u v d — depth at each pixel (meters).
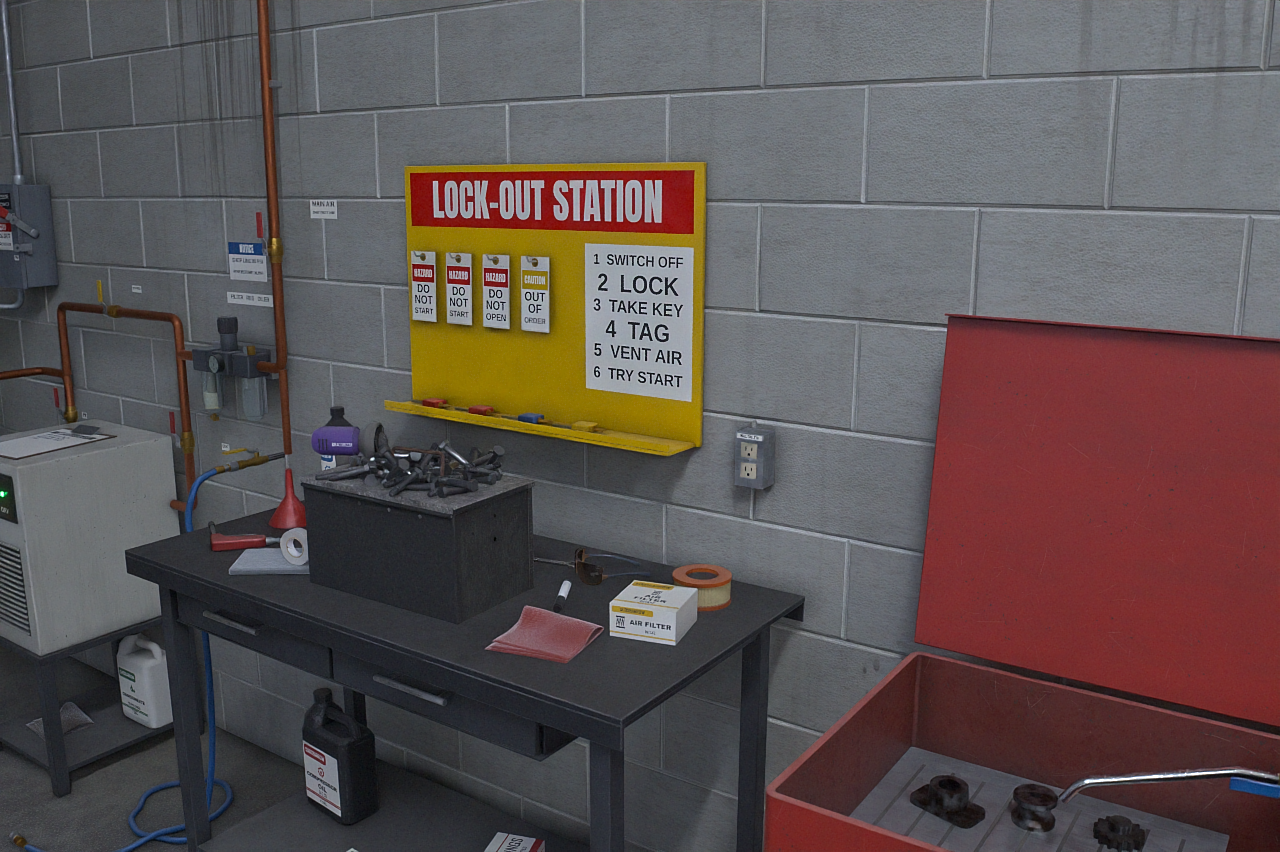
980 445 1.748
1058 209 1.717
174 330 2.982
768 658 2.079
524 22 2.237
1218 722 1.560
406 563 1.961
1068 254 1.716
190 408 3.157
